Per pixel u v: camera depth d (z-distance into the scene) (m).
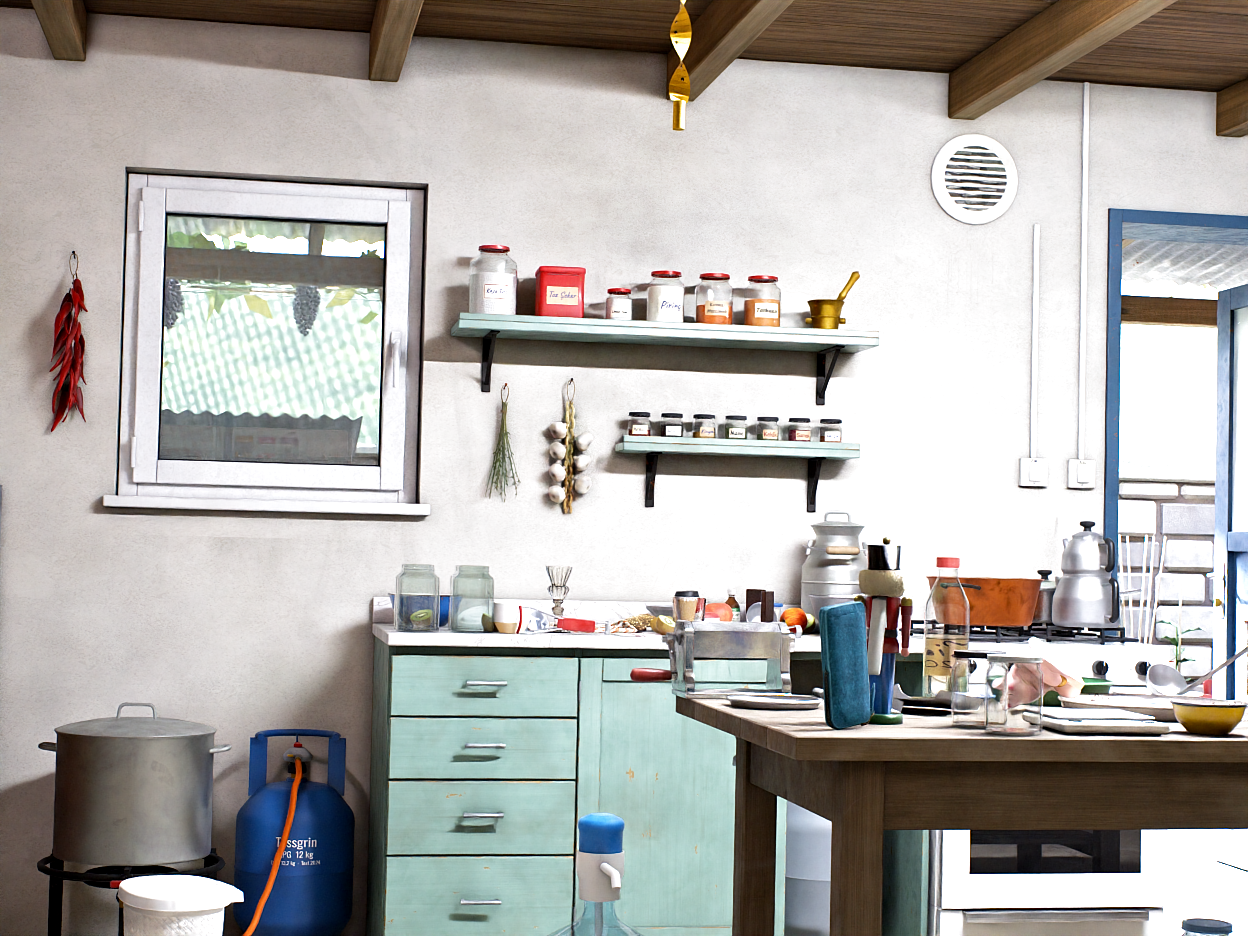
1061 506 5.735
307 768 5.323
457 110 5.454
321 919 4.999
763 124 5.610
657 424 5.527
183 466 5.342
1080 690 3.516
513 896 4.814
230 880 5.277
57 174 5.256
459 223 5.445
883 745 2.968
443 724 4.796
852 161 5.654
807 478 5.600
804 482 5.598
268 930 4.982
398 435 5.449
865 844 3.041
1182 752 3.054
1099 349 5.772
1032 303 5.734
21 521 5.210
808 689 5.581
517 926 4.813
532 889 4.822
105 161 5.279
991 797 3.092
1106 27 4.700
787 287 5.608
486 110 5.469
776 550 5.577
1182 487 9.265
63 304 5.184
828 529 5.402
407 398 5.479
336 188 5.462
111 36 5.292
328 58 5.395
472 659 4.814
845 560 5.375
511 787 4.821
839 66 5.657
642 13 5.161
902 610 3.213
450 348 5.429
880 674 3.207
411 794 4.777
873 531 5.630
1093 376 5.766
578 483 5.420
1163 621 9.080
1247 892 6.569
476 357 5.441
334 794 5.099
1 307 5.219
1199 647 9.248
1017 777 3.101
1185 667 9.226
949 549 5.669
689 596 5.177
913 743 2.977
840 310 5.493
